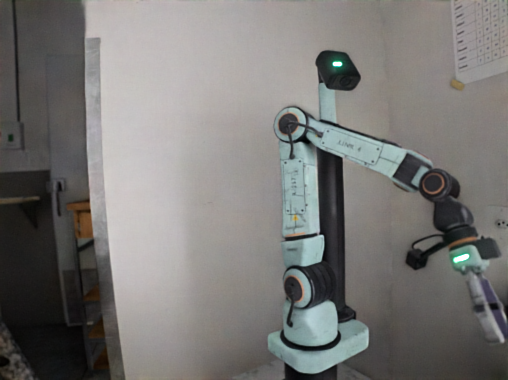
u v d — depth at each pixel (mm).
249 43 953
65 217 2217
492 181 715
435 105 870
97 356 1861
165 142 907
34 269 2260
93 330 1693
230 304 973
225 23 932
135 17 869
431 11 846
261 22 959
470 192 778
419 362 973
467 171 783
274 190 991
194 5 908
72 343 2016
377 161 505
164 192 912
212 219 949
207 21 919
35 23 2187
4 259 2205
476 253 380
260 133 973
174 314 932
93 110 853
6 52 2149
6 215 2198
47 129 2246
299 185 571
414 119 958
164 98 901
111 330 888
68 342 2028
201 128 930
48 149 2250
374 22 1055
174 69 903
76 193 2230
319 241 573
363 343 581
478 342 764
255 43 957
